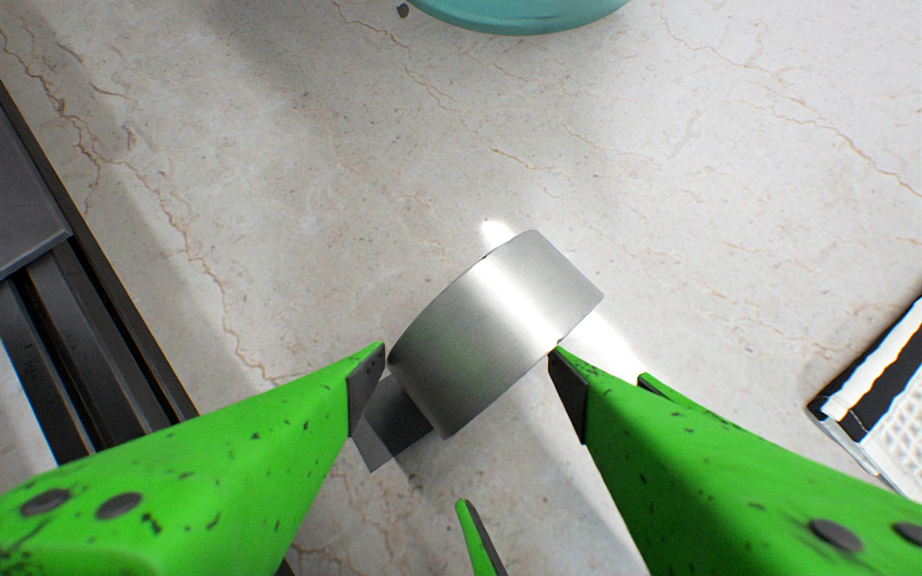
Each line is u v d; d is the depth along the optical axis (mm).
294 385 92
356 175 252
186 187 252
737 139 254
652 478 65
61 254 199
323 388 91
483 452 195
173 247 238
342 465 195
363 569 180
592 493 188
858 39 281
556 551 180
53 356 179
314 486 82
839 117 258
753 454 61
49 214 194
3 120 216
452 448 196
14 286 189
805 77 270
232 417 73
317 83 279
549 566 178
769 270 224
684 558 55
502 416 201
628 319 216
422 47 288
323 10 304
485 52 285
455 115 266
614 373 206
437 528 185
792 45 280
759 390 202
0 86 276
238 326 220
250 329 219
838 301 217
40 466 198
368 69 282
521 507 187
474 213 241
